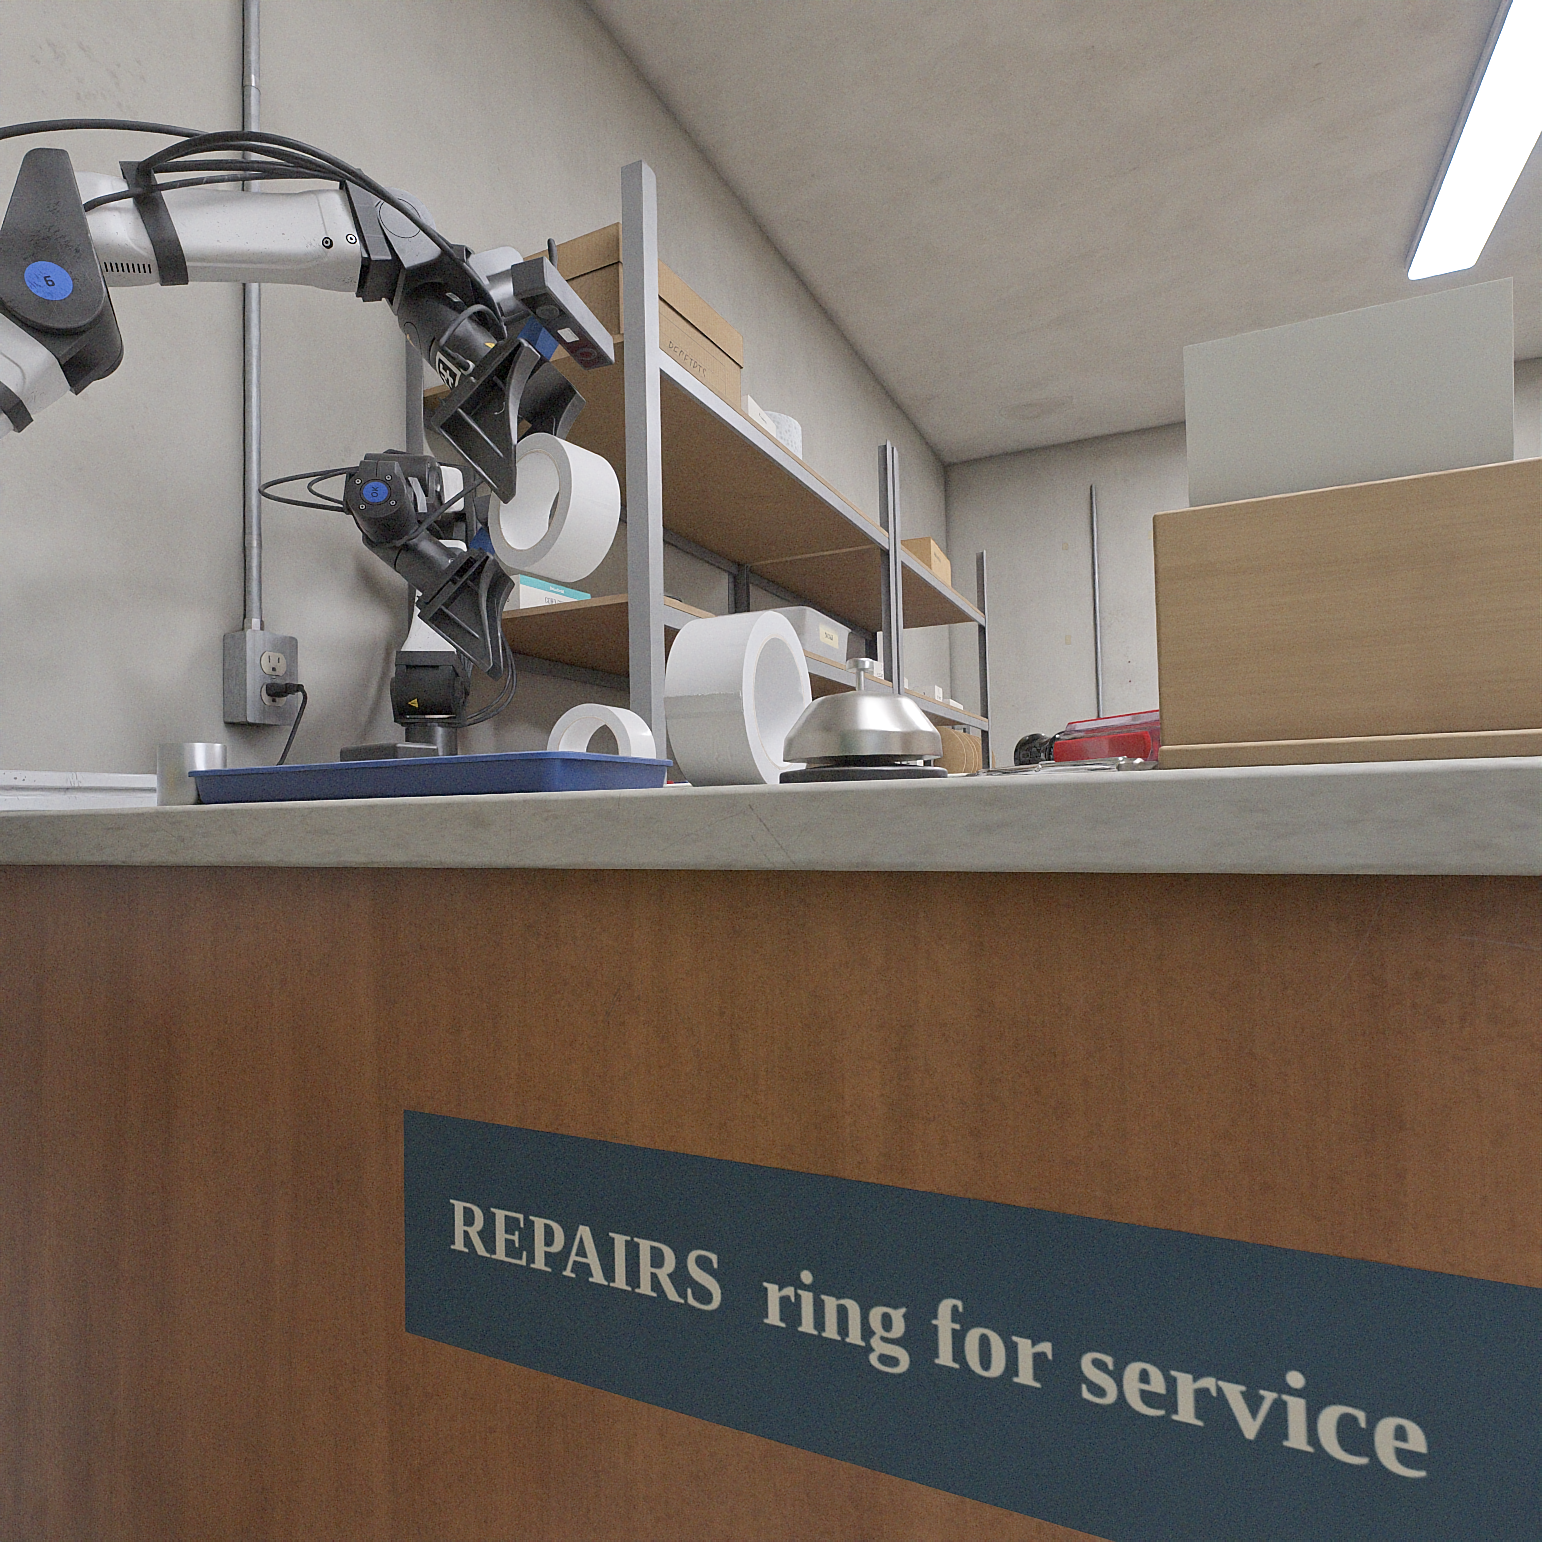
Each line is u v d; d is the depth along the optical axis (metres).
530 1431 0.463
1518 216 2.663
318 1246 0.529
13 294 0.616
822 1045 0.401
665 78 2.094
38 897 0.655
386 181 1.402
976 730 4.403
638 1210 0.438
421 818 0.448
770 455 1.599
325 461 1.286
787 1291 0.405
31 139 0.971
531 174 1.715
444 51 1.522
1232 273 2.918
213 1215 0.568
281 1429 0.539
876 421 3.547
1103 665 4.166
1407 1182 0.310
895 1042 0.387
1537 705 0.313
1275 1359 0.325
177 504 1.097
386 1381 0.505
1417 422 0.333
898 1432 0.382
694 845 0.384
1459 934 0.306
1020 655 4.323
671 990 0.433
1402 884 0.313
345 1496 0.516
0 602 0.931
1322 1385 0.319
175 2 1.115
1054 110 2.217
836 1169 0.397
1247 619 0.350
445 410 0.728
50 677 0.970
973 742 3.626
